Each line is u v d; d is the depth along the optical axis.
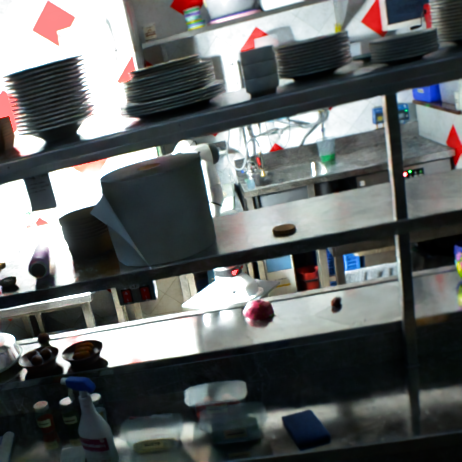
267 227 1.772
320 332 1.765
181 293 4.156
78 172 3.952
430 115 4.025
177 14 4.321
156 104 1.636
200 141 4.647
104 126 1.838
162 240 1.691
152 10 4.339
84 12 3.562
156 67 1.646
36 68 1.700
